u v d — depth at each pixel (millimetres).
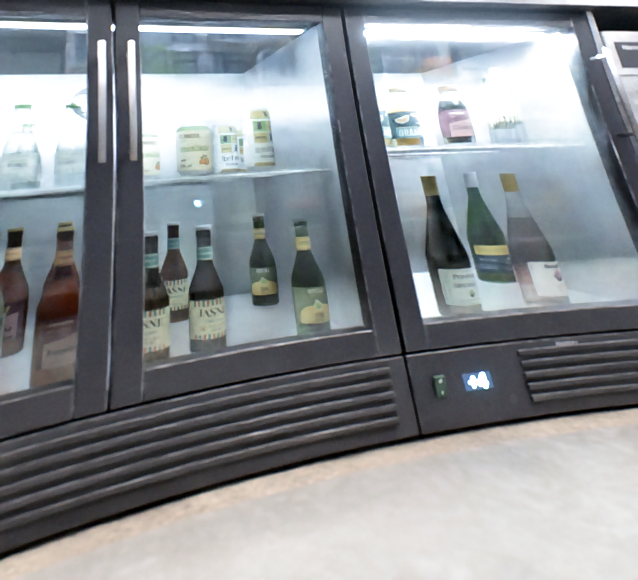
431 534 728
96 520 810
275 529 748
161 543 745
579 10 1346
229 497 824
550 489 814
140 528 782
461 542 715
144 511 815
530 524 746
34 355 917
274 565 692
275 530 746
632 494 812
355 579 666
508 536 725
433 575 669
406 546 710
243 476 870
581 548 711
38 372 902
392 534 729
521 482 828
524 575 670
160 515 802
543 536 727
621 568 685
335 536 730
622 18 1447
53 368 901
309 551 709
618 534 736
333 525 748
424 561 688
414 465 868
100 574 710
